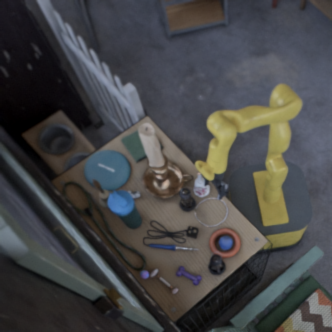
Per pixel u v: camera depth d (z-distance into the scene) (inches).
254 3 106.40
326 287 84.85
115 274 44.97
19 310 11.89
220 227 59.88
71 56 75.49
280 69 100.90
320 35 104.31
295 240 82.70
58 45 100.00
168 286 56.52
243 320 56.67
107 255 47.27
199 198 61.15
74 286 20.28
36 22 69.20
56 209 45.37
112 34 101.73
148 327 38.55
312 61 101.96
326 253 87.11
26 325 11.43
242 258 58.58
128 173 61.29
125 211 52.29
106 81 68.27
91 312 20.90
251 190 77.77
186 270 57.71
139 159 62.03
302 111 97.62
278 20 105.18
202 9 101.90
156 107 96.32
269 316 64.24
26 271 15.99
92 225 59.17
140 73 98.89
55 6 103.11
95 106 88.48
